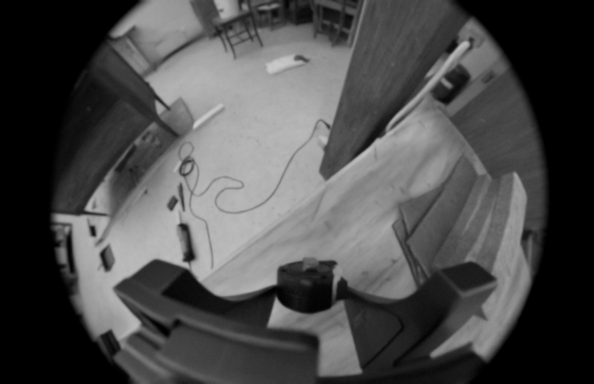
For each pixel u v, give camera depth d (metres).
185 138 0.990
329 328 0.138
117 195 0.849
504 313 0.110
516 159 0.161
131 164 0.914
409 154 0.186
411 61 0.141
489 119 0.186
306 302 0.091
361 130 0.360
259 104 1.061
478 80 0.585
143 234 0.840
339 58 1.224
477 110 0.203
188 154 0.978
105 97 0.349
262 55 1.258
